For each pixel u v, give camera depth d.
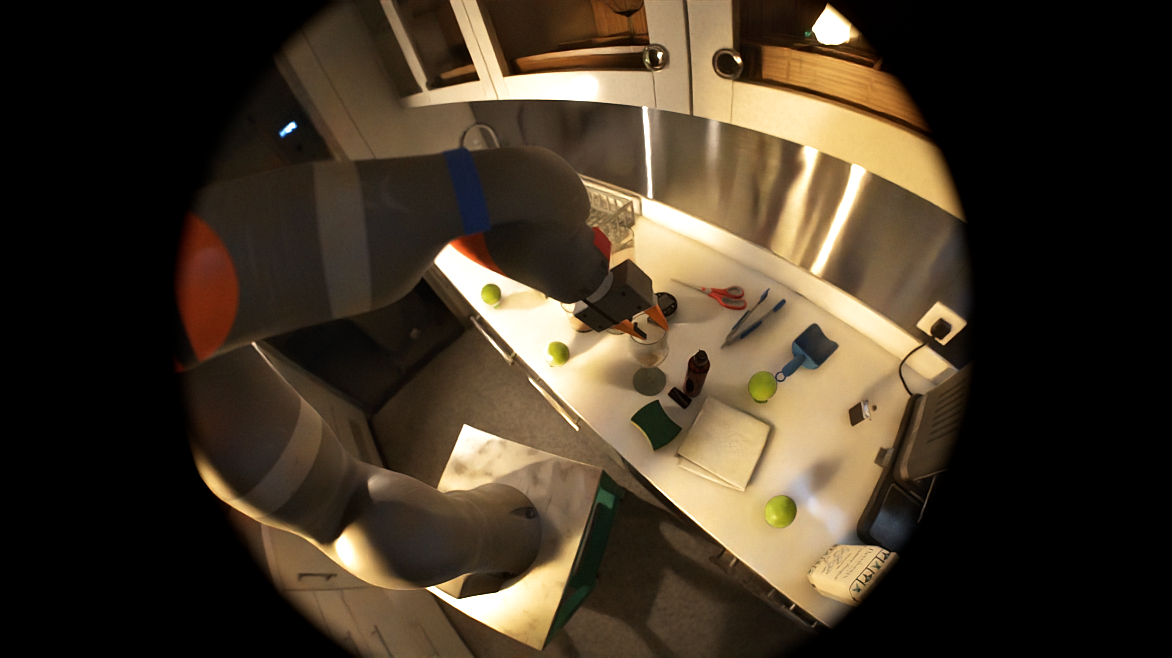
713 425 0.557
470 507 0.426
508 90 0.514
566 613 0.617
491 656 0.910
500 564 0.489
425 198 0.207
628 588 1.039
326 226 0.162
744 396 0.583
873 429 0.453
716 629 0.836
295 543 0.674
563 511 0.624
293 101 1.302
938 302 0.367
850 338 0.580
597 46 0.394
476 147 1.466
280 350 1.282
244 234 0.118
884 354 0.529
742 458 0.504
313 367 2.322
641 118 0.708
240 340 0.135
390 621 0.731
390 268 0.207
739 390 0.594
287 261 0.146
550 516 0.622
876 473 0.403
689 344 0.686
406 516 0.295
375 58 0.888
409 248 0.210
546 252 0.316
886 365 0.513
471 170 0.220
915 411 0.403
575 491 0.647
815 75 0.196
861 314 0.552
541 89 0.452
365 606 0.705
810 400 0.535
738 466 0.498
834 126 0.191
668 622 0.907
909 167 0.155
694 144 0.651
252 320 0.135
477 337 2.062
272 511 0.164
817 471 0.452
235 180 0.119
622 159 0.877
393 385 1.978
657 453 0.563
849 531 0.364
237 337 0.130
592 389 0.677
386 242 0.196
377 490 0.310
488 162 0.233
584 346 0.748
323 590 0.617
